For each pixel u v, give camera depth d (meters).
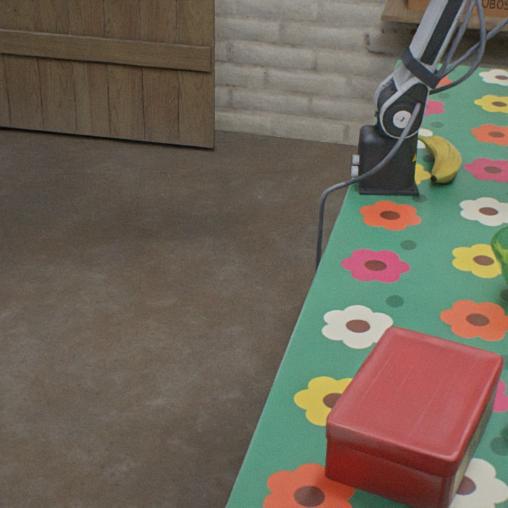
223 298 2.664
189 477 2.063
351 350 1.164
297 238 2.960
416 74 1.431
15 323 2.540
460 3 1.395
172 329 2.532
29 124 3.555
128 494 2.017
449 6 1.397
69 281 2.722
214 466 2.094
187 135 3.452
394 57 3.380
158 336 2.503
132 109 3.447
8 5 3.354
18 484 2.035
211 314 2.595
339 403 0.966
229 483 2.050
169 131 3.459
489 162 1.633
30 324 2.538
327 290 1.278
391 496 0.949
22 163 3.375
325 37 3.398
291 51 3.450
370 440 0.927
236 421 2.222
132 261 2.823
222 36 3.487
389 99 1.455
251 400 2.288
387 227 1.430
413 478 0.927
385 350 1.047
